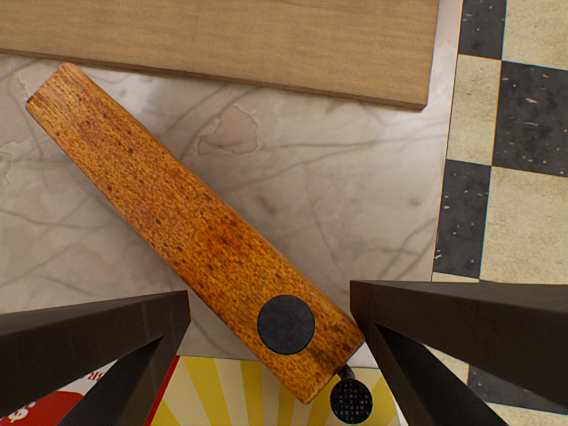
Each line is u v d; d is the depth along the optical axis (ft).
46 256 0.396
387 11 0.396
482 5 3.017
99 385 0.219
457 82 2.955
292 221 0.390
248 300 0.285
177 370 0.358
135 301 0.227
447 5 0.409
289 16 0.400
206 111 0.406
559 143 2.870
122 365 0.235
